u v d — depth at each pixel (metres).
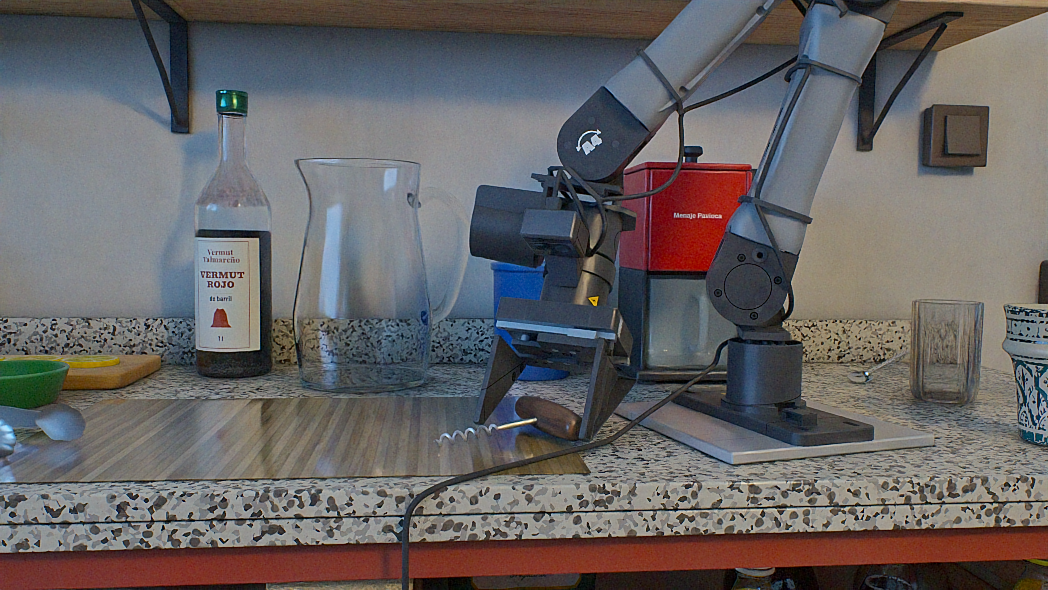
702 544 0.579
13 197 1.019
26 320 1.011
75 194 1.026
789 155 0.682
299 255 1.061
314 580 0.552
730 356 0.716
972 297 1.164
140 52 1.023
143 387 0.879
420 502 0.543
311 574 0.551
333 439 0.663
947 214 1.151
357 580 0.562
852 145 1.129
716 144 1.109
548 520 0.554
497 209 0.725
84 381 0.856
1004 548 0.604
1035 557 0.608
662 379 0.932
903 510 0.581
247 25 1.034
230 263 0.925
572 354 0.700
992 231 1.160
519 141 1.080
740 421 0.691
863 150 1.131
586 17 0.979
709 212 0.930
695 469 0.595
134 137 1.029
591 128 0.712
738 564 0.583
